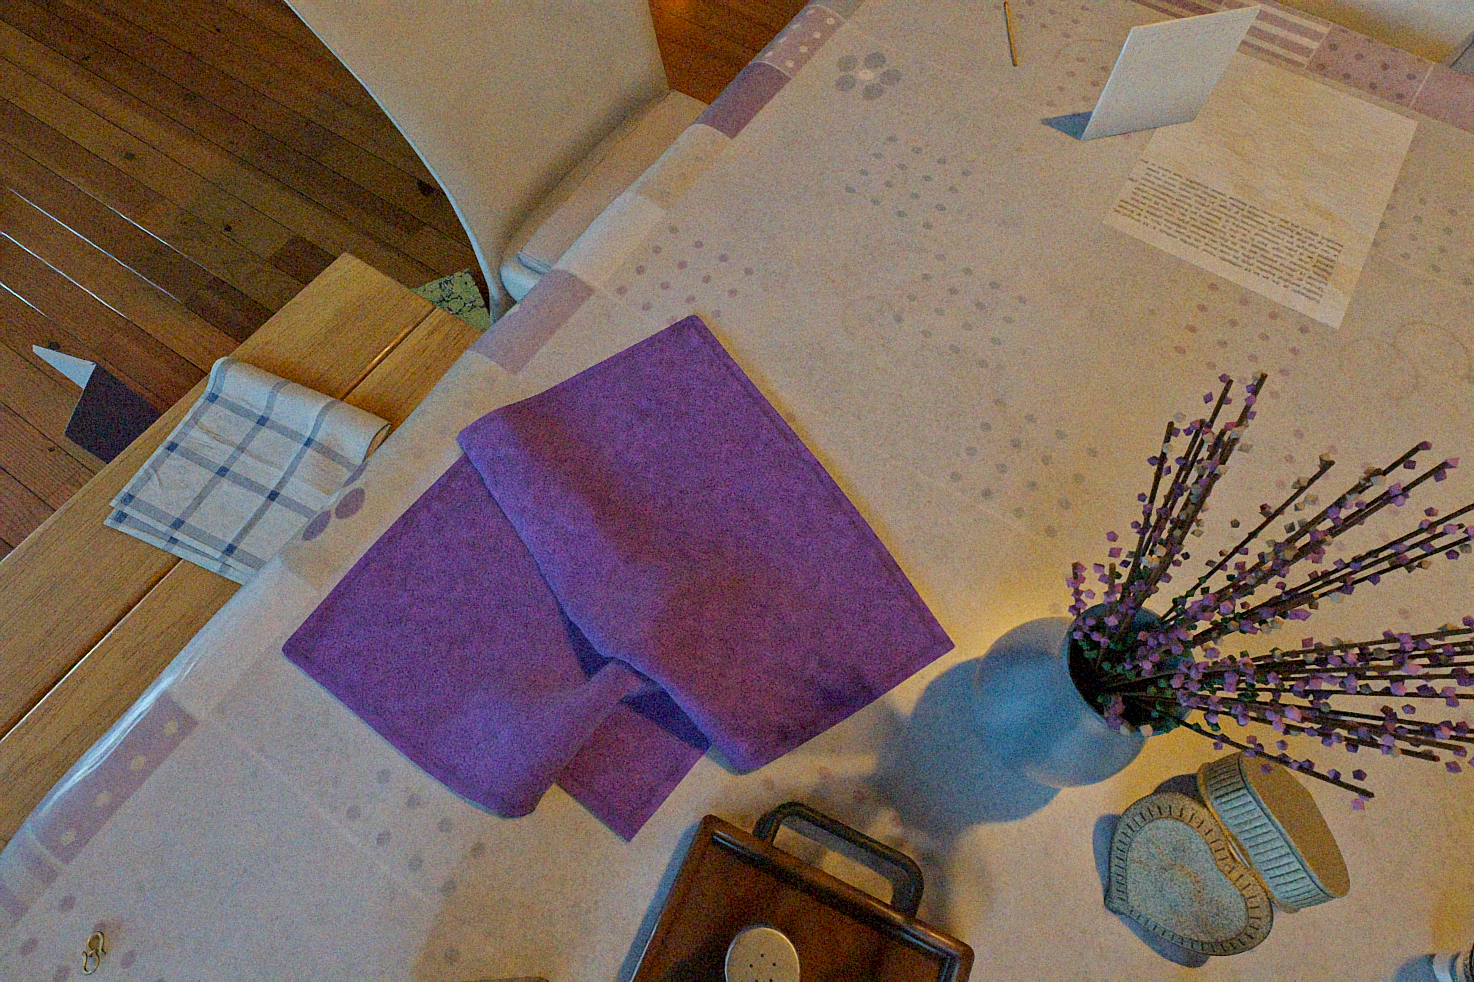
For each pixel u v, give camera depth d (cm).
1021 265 68.5
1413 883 48.0
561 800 49.7
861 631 54.1
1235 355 64.7
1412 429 61.8
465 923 46.7
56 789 49.2
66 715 80.4
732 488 58.6
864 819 49.4
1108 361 64.3
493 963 45.8
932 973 45.2
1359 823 49.5
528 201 105.8
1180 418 26.9
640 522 57.0
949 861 48.4
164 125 179.7
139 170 173.6
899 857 46.7
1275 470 60.2
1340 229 70.6
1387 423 62.0
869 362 64.0
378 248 164.6
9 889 46.5
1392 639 26.2
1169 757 51.1
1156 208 71.4
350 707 51.5
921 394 62.8
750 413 61.4
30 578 86.7
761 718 50.4
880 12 82.5
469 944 46.2
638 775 50.0
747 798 49.8
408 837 48.7
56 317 156.4
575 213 103.8
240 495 90.6
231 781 49.9
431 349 100.1
